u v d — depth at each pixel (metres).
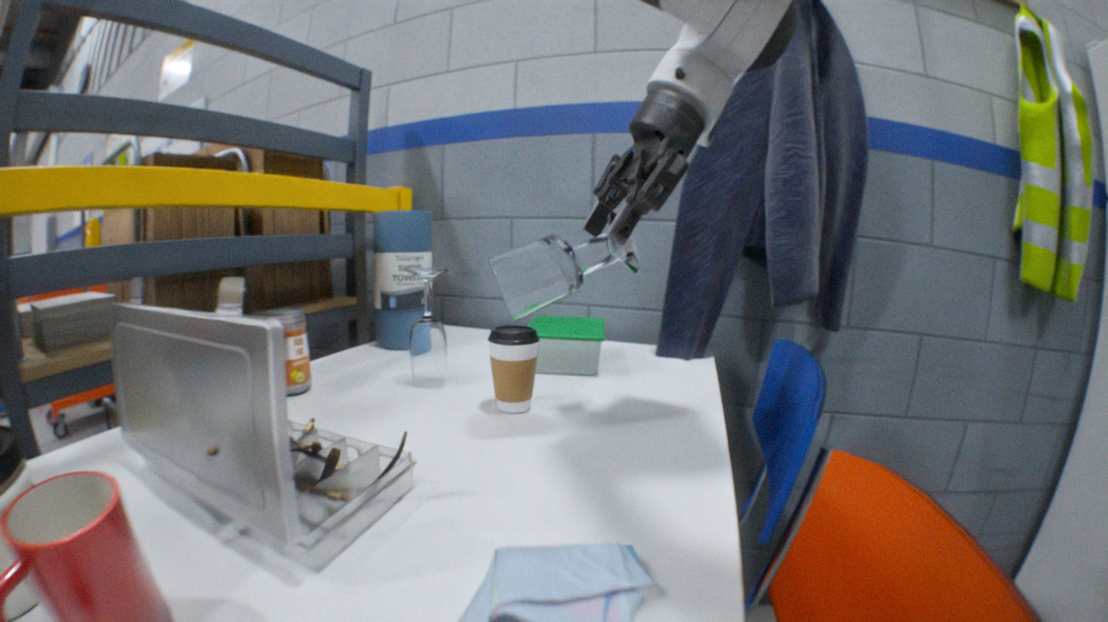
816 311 0.816
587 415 0.556
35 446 0.318
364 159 1.006
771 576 0.465
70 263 0.382
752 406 0.943
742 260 0.897
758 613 0.981
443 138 1.067
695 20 0.342
